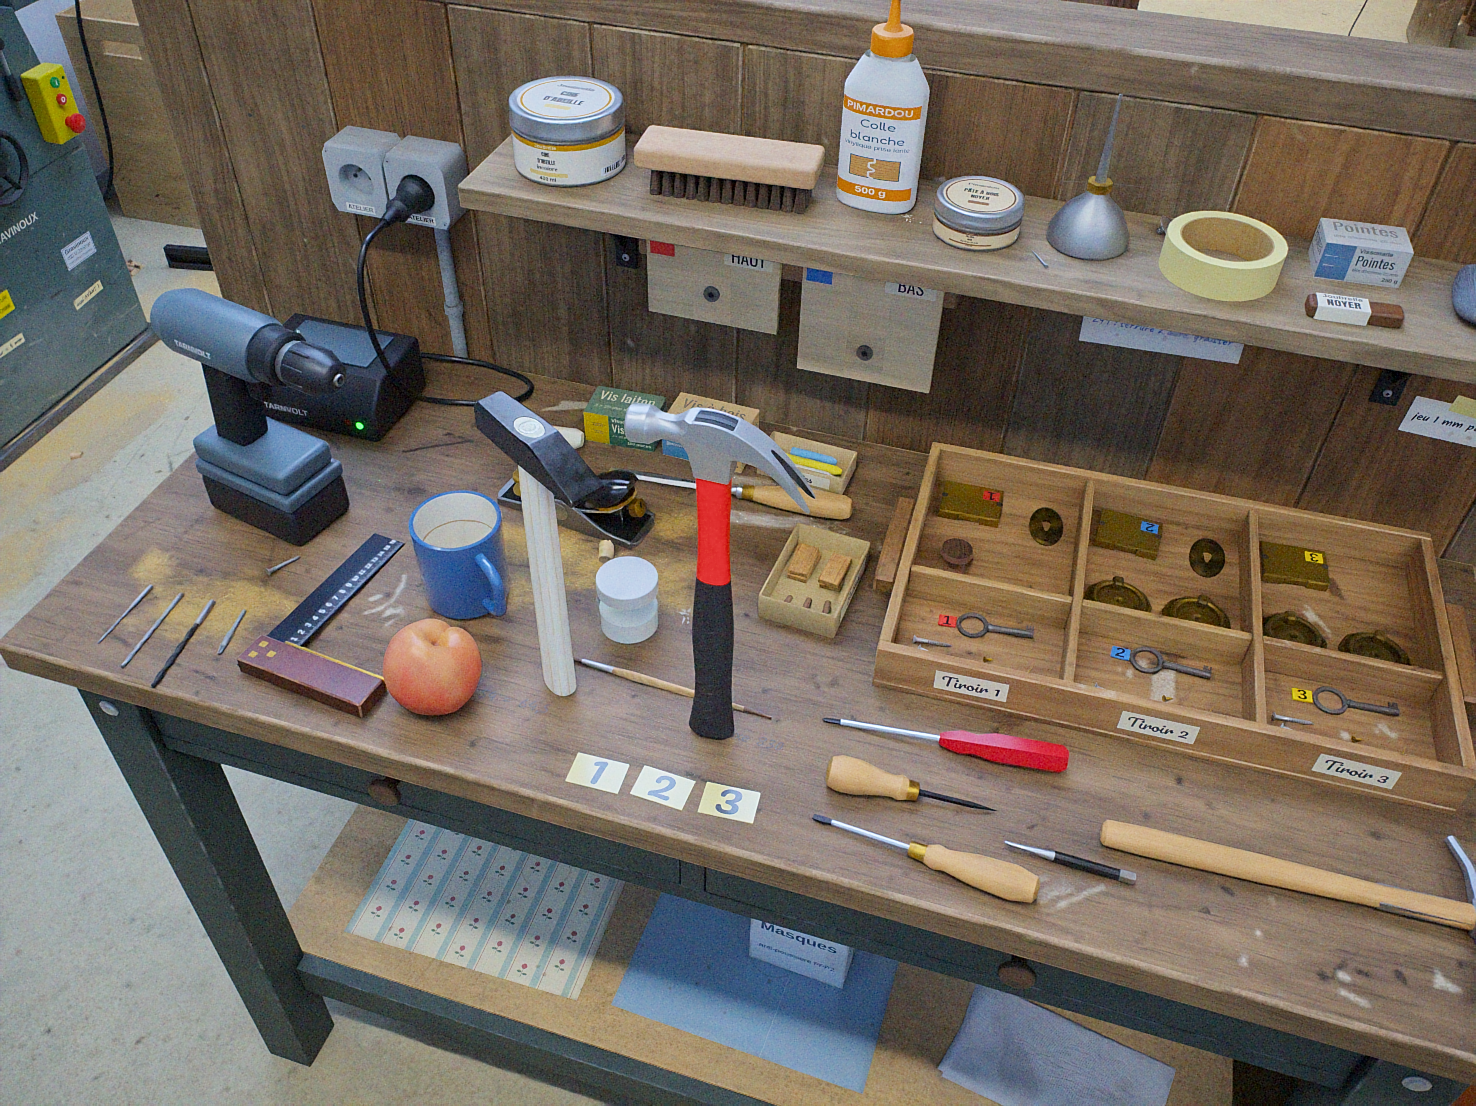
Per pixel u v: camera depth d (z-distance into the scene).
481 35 1.194
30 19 3.125
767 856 0.956
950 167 1.138
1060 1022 1.548
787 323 1.304
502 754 1.024
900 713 1.064
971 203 1.043
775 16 1.096
